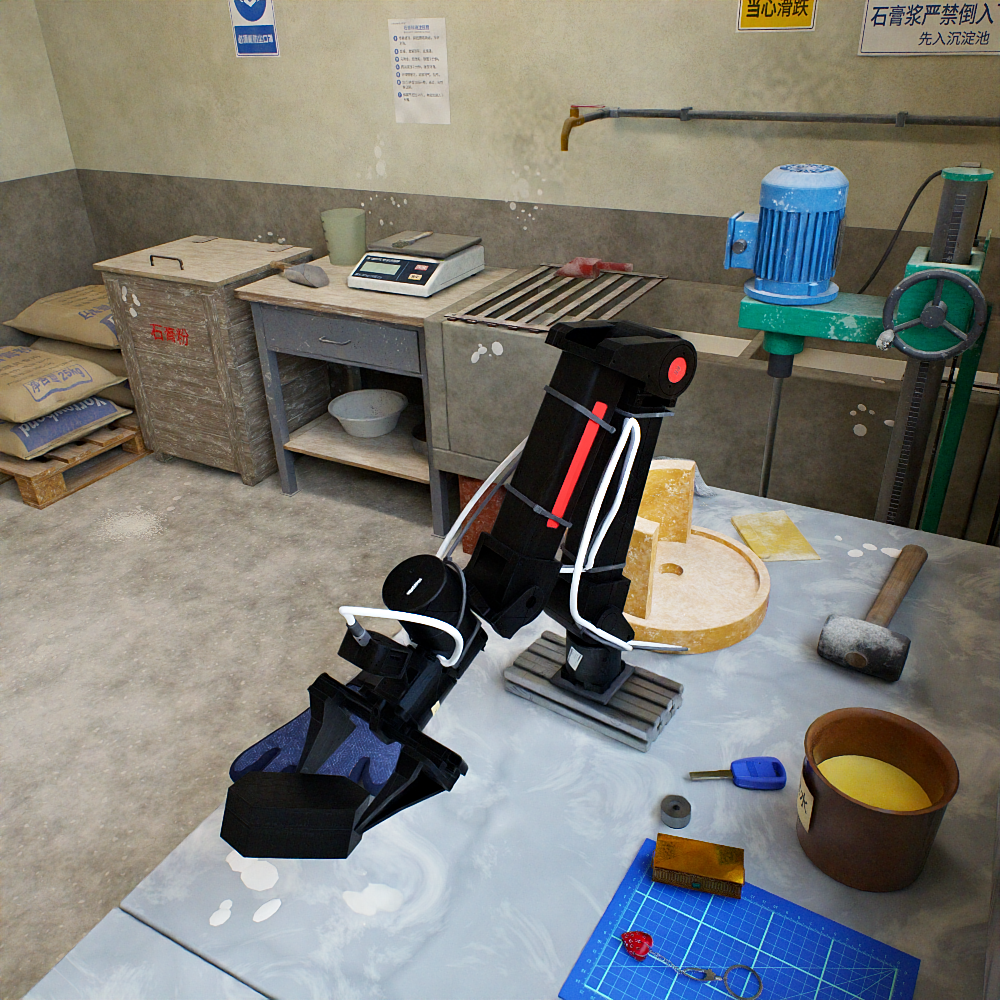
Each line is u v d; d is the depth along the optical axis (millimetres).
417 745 753
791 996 693
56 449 3210
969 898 766
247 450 3095
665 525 1219
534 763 918
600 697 949
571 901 775
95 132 3563
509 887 789
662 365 794
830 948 727
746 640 1084
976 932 738
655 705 952
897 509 1609
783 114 2281
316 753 781
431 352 2421
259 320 2813
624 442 784
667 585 1122
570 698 958
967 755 910
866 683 1010
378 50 2798
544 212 2767
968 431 1831
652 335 808
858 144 2262
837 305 1497
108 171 3625
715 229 2533
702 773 888
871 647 991
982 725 946
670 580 1132
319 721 784
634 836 834
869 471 1971
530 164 2719
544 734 954
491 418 2421
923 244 2291
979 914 753
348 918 767
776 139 2351
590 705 947
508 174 2770
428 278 2603
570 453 785
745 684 1014
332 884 797
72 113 3578
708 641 1055
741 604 1098
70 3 3328
